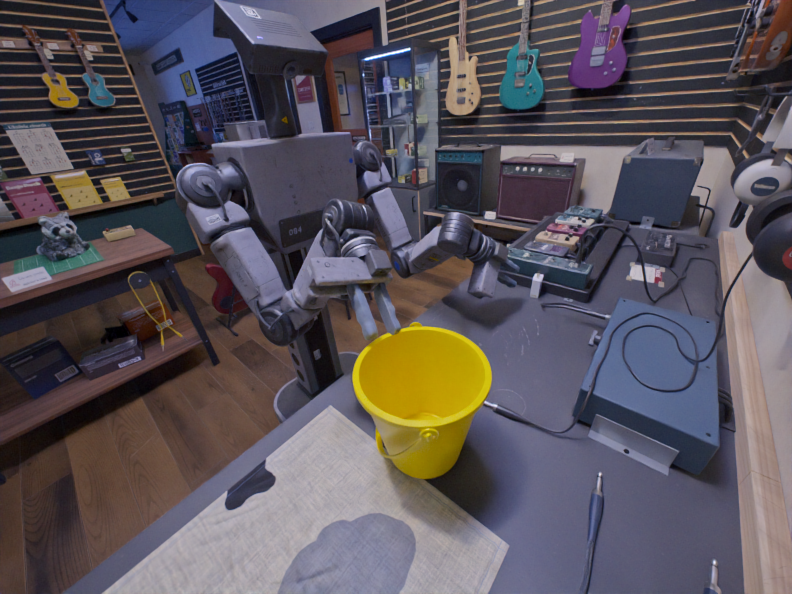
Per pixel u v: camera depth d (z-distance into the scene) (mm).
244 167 657
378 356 458
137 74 7102
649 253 931
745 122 1417
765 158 576
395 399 500
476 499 408
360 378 403
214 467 1299
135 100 2744
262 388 1675
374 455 470
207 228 627
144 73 7188
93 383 1519
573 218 1137
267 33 608
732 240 986
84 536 1095
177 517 411
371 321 443
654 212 1241
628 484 410
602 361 504
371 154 889
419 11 2662
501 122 2600
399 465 430
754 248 336
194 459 1336
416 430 329
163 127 7733
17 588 971
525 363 617
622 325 585
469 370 443
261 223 728
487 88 2559
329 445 489
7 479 1300
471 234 675
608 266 950
